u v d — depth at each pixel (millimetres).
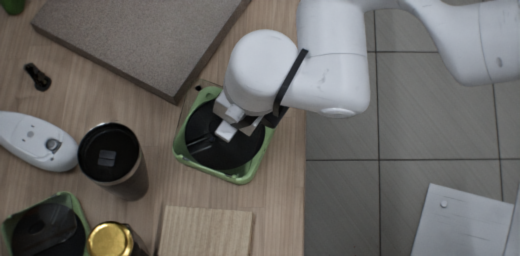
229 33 1275
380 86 2162
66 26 1268
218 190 1169
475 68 742
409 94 2145
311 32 821
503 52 722
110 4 1277
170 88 1203
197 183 1176
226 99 942
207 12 1252
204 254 1112
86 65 1276
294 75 800
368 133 2109
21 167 1213
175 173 1186
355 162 2080
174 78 1210
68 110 1246
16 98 1265
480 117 2098
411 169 2058
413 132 2099
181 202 1167
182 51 1228
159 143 1208
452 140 2079
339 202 2040
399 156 2075
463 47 737
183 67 1216
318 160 2094
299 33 838
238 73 802
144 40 1242
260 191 1163
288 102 823
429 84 2151
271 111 926
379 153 2085
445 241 1958
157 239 1147
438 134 2090
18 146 1167
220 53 1262
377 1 813
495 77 746
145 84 1218
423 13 761
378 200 2032
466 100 2122
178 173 1186
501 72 737
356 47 818
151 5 1268
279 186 1163
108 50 1241
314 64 812
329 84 805
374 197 2036
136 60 1229
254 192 1163
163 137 1212
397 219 2007
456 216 1982
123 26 1257
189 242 1121
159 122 1222
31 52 1298
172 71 1215
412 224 1998
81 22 1268
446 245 1954
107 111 1239
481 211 1980
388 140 2096
